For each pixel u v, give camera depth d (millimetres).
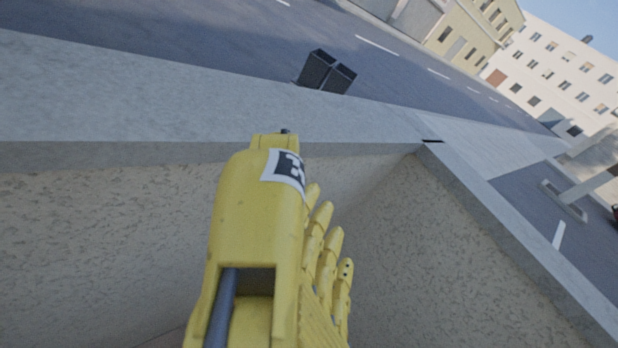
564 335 564
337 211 896
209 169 391
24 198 275
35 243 331
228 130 359
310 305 84
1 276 345
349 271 182
